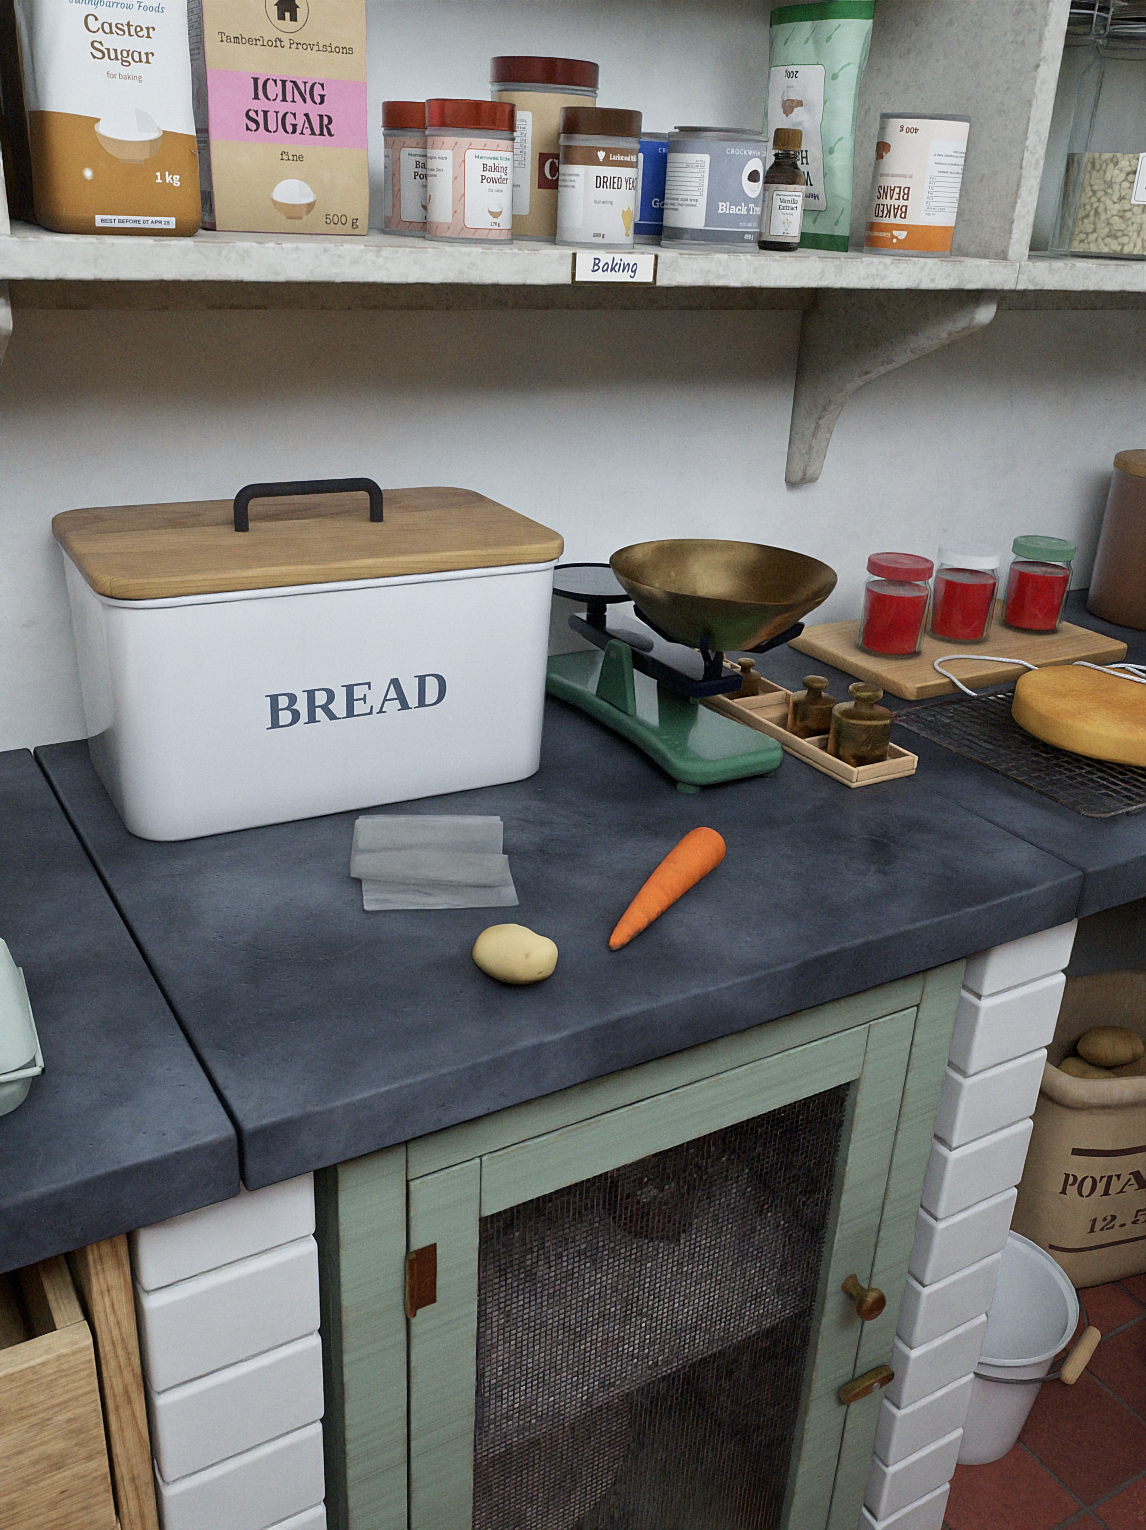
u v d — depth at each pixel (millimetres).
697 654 1184
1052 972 1108
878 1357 1209
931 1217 1173
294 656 977
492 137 926
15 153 868
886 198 1127
